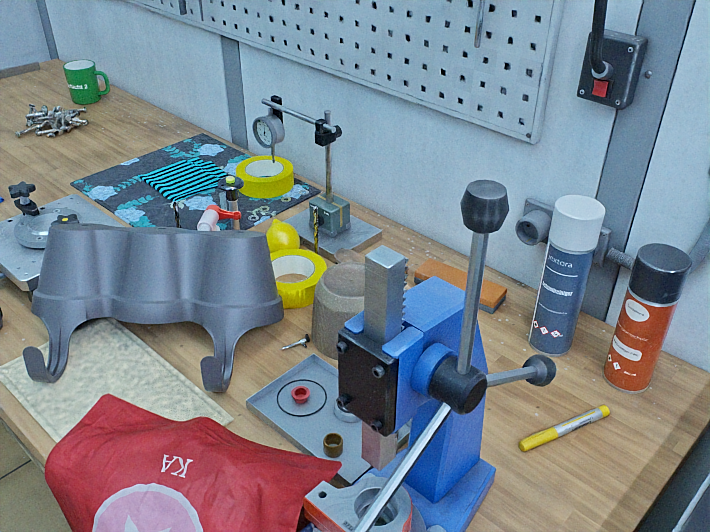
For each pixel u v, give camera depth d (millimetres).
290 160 1526
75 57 2042
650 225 996
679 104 896
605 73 893
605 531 809
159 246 1020
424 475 790
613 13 906
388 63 1187
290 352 1055
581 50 957
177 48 1648
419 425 763
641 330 924
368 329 587
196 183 1467
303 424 937
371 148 1330
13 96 1869
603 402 975
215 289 1013
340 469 877
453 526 774
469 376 578
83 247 1030
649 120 932
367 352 576
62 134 1678
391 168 1316
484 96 1079
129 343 1064
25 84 1940
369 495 761
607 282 1087
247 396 980
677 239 977
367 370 588
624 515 827
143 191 1446
